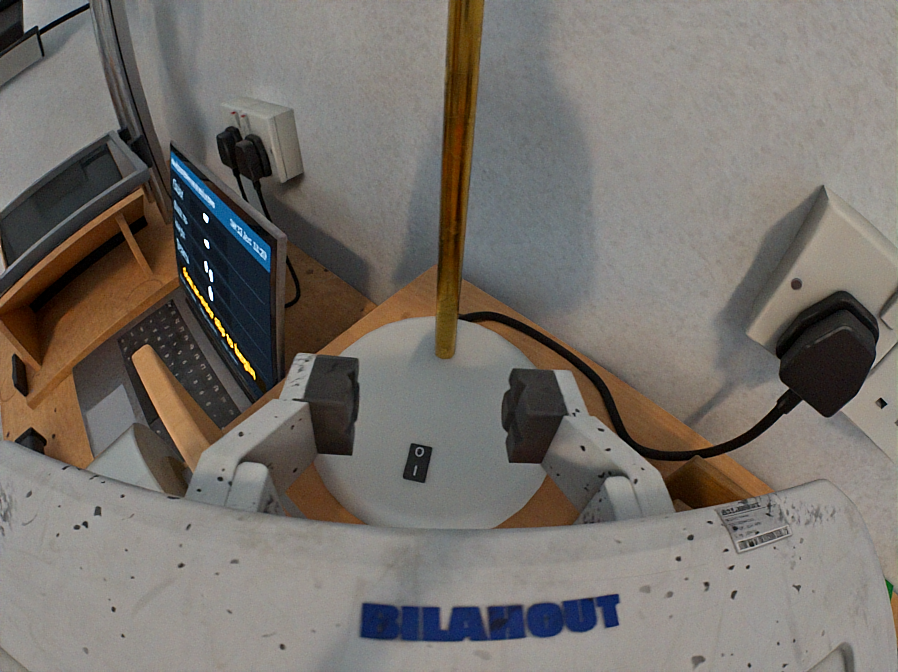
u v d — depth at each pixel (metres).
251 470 0.061
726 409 0.238
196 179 0.324
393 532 0.050
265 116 0.360
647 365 0.273
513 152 0.244
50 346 0.421
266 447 0.069
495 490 0.206
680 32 0.126
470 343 0.264
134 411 0.377
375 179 0.360
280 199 0.532
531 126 0.222
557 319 0.313
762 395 0.209
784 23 0.085
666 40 0.134
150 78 0.642
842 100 0.087
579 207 0.237
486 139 0.251
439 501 0.202
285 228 0.581
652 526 0.053
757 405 0.216
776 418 0.159
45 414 0.370
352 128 0.334
